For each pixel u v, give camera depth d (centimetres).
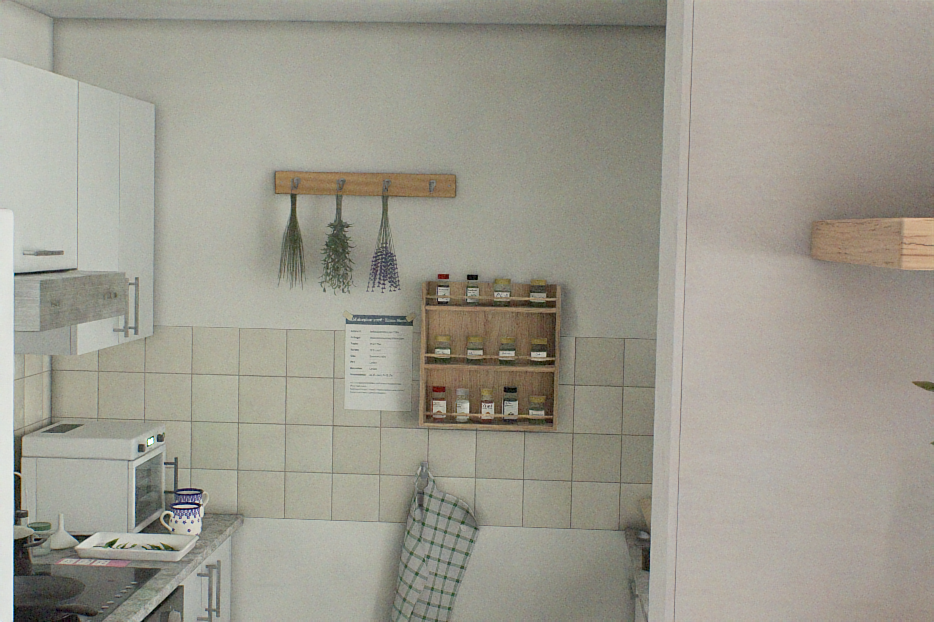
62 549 379.5
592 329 420.2
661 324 86.7
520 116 417.7
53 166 338.2
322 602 430.5
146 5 394.9
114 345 429.7
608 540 423.8
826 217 77.4
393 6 386.7
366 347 424.7
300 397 427.1
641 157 416.2
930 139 76.7
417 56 418.5
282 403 427.5
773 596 78.8
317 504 428.7
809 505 78.4
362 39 419.3
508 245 420.3
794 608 78.8
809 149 77.2
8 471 238.3
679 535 78.9
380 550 428.4
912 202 77.0
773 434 78.3
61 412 432.0
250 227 424.8
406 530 421.9
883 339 77.6
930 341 77.4
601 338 420.2
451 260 421.6
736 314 78.0
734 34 77.1
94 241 369.8
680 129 77.6
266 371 427.2
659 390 86.9
